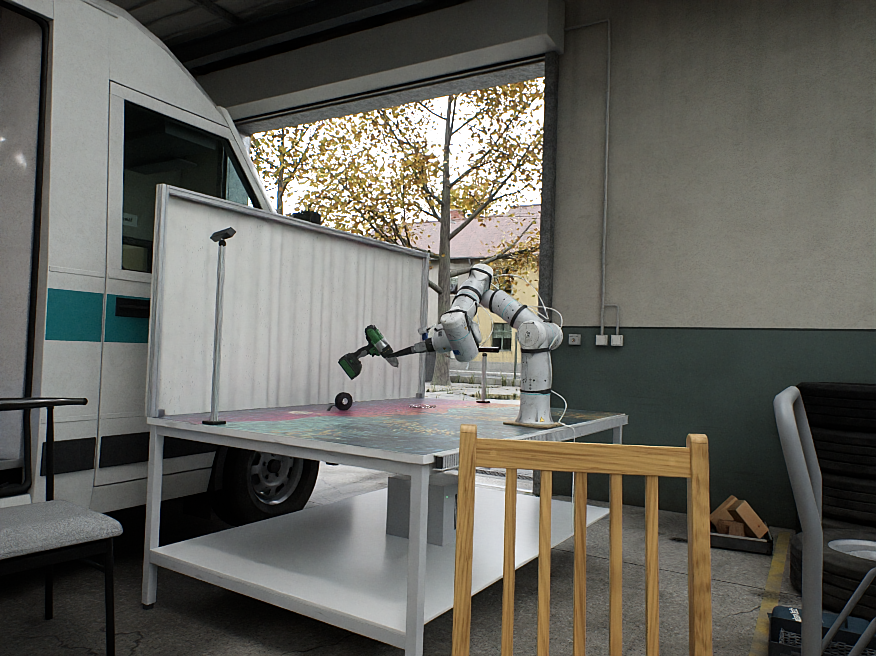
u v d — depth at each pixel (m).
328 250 3.402
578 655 0.991
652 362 4.510
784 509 4.061
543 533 1.024
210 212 2.786
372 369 3.737
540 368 2.664
